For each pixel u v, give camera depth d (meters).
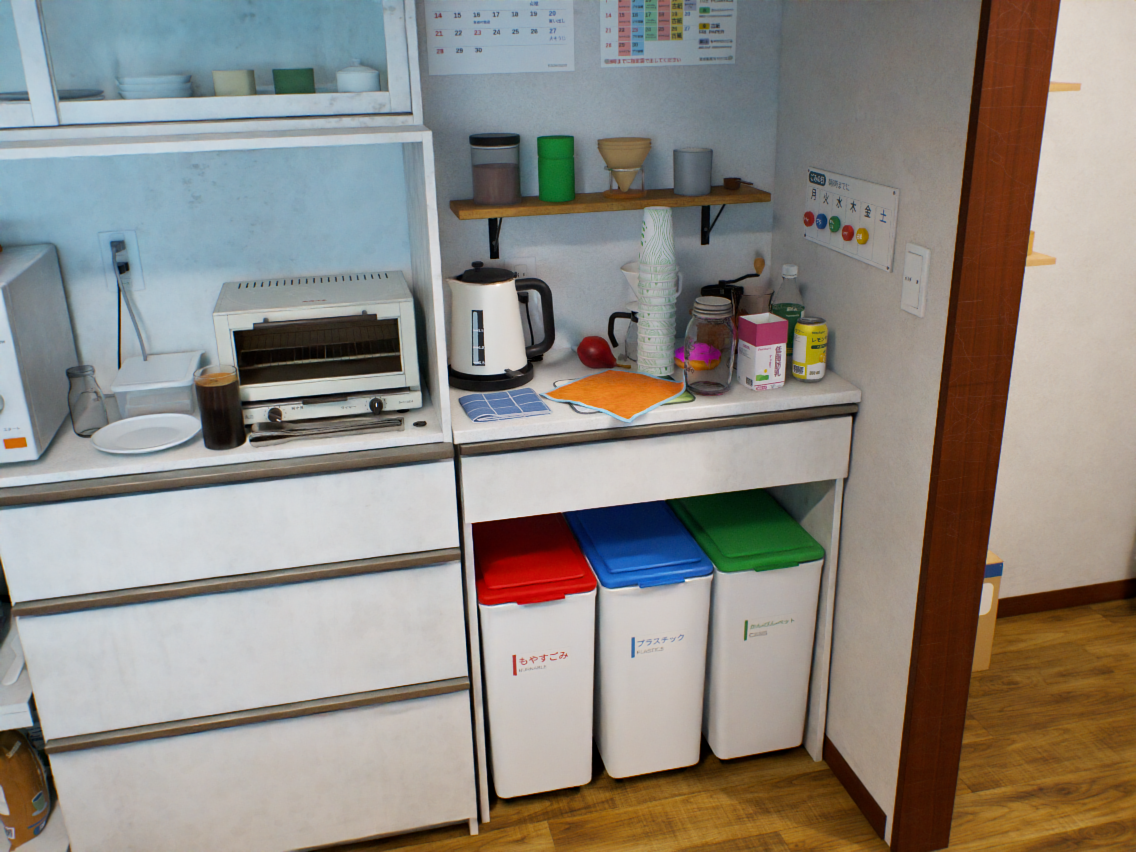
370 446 1.834
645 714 2.219
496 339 2.049
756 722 2.300
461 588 1.950
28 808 1.995
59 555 1.751
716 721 2.293
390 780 2.057
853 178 1.976
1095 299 2.646
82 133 1.687
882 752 2.109
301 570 1.852
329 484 1.820
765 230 2.374
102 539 1.759
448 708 2.032
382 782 2.055
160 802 1.954
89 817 1.930
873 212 1.915
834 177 2.048
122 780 1.920
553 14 2.106
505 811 2.238
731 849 2.121
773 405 1.996
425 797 2.091
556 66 2.142
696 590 2.134
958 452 1.787
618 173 2.150
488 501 1.935
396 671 1.977
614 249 2.306
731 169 2.306
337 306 1.851
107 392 2.113
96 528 1.750
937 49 1.681
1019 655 2.750
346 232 2.138
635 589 2.094
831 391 2.026
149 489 1.731
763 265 2.267
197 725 1.898
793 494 2.336
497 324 2.043
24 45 1.629
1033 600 2.931
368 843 2.158
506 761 2.179
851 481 2.122
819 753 2.361
